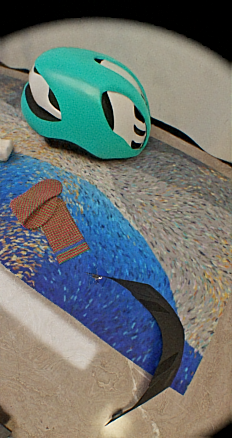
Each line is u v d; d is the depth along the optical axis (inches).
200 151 19.04
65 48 12.14
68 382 11.09
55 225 14.80
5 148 15.35
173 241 14.93
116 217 15.51
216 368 11.61
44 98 12.55
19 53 22.23
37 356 11.56
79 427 10.13
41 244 14.34
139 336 12.26
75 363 11.52
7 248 14.10
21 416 10.17
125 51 15.96
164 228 15.33
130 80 13.23
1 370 11.11
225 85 13.84
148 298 12.33
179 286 13.61
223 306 13.17
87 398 10.79
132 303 13.03
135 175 17.24
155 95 18.49
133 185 16.80
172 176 17.43
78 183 16.61
